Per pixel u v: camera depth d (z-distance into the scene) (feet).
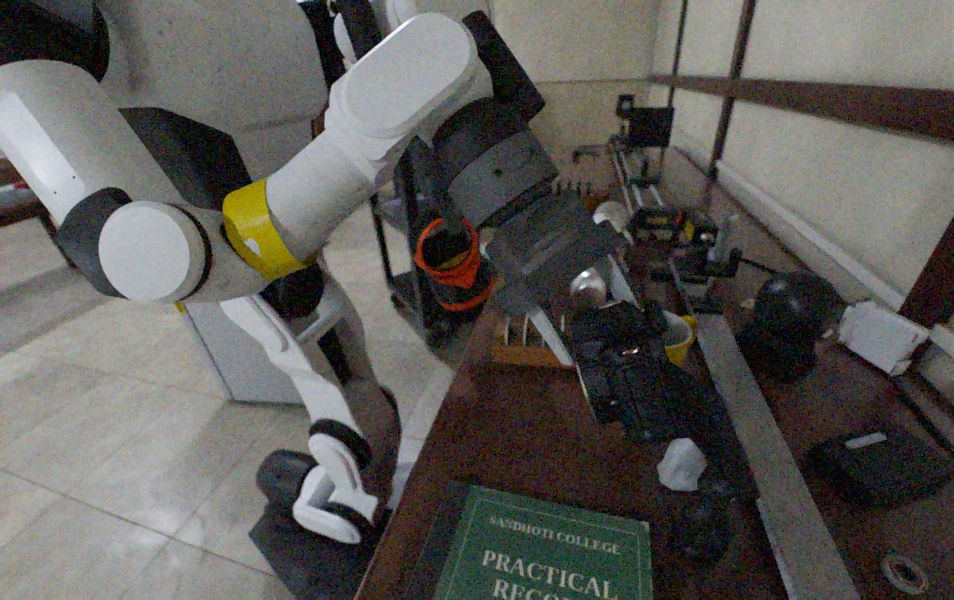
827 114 2.599
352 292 8.657
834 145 2.611
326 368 2.159
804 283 1.602
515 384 1.839
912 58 1.953
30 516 4.220
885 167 2.128
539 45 11.292
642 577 1.051
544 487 1.367
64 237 0.872
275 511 3.582
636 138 3.855
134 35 1.136
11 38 0.854
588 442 1.522
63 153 0.875
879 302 2.118
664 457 1.350
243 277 1.000
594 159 6.184
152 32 1.145
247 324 1.999
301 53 1.629
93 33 0.997
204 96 1.276
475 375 1.911
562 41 11.085
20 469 4.816
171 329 7.758
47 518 4.195
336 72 2.086
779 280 1.685
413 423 5.274
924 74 1.875
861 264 2.242
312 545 3.352
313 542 3.376
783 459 1.280
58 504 4.351
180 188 1.540
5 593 3.498
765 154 3.675
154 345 7.276
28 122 0.857
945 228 1.727
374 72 0.870
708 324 1.994
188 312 4.947
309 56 1.676
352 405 2.369
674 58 7.558
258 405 5.714
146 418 5.567
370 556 3.253
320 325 2.298
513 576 1.080
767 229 3.304
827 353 1.861
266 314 1.946
